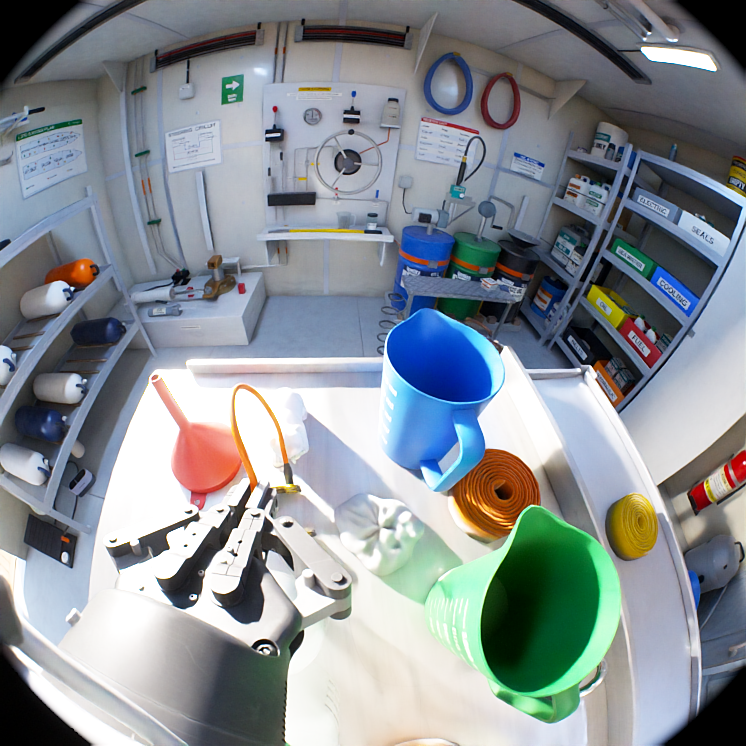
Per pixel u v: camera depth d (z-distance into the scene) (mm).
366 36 819
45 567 398
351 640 174
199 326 1509
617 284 1635
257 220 1653
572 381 511
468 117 1264
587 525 231
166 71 676
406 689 137
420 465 288
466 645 99
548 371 493
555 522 141
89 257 1133
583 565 133
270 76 945
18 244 330
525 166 1509
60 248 834
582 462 368
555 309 1967
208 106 984
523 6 326
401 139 1378
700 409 725
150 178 1201
